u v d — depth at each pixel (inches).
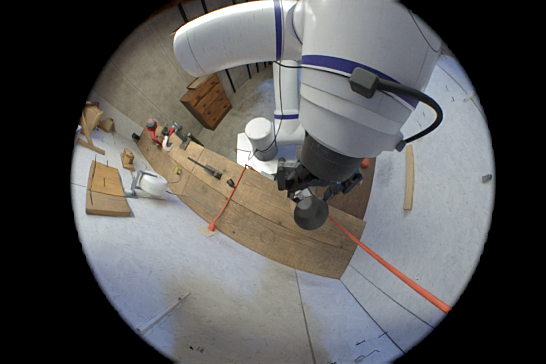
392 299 5.30
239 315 5.19
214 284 7.60
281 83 16.78
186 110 51.74
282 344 2.98
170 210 14.72
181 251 8.92
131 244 3.59
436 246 3.98
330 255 19.49
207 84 45.38
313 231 20.68
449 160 4.61
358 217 22.80
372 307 6.85
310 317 6.89
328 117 2.43
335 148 2.95
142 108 22.38
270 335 3.83
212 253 12.61
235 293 7.83
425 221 7.25
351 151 2.75
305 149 4.64
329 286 14.74
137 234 5.14
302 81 2.47
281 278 14.20
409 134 14.04
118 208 4.01
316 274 18.59
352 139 2.46
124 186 7.42
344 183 7.74
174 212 15.22
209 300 5.31
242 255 16.43
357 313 7.05
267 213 21.42
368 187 24.32
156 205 12.36
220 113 70.65
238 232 20.52
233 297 7.14
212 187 22.42
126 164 10.43
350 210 23.19
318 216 9.60
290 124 21.82
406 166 14.21
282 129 22.80
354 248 19.62
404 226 10.82
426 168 9.21
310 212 10.92
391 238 12.36
